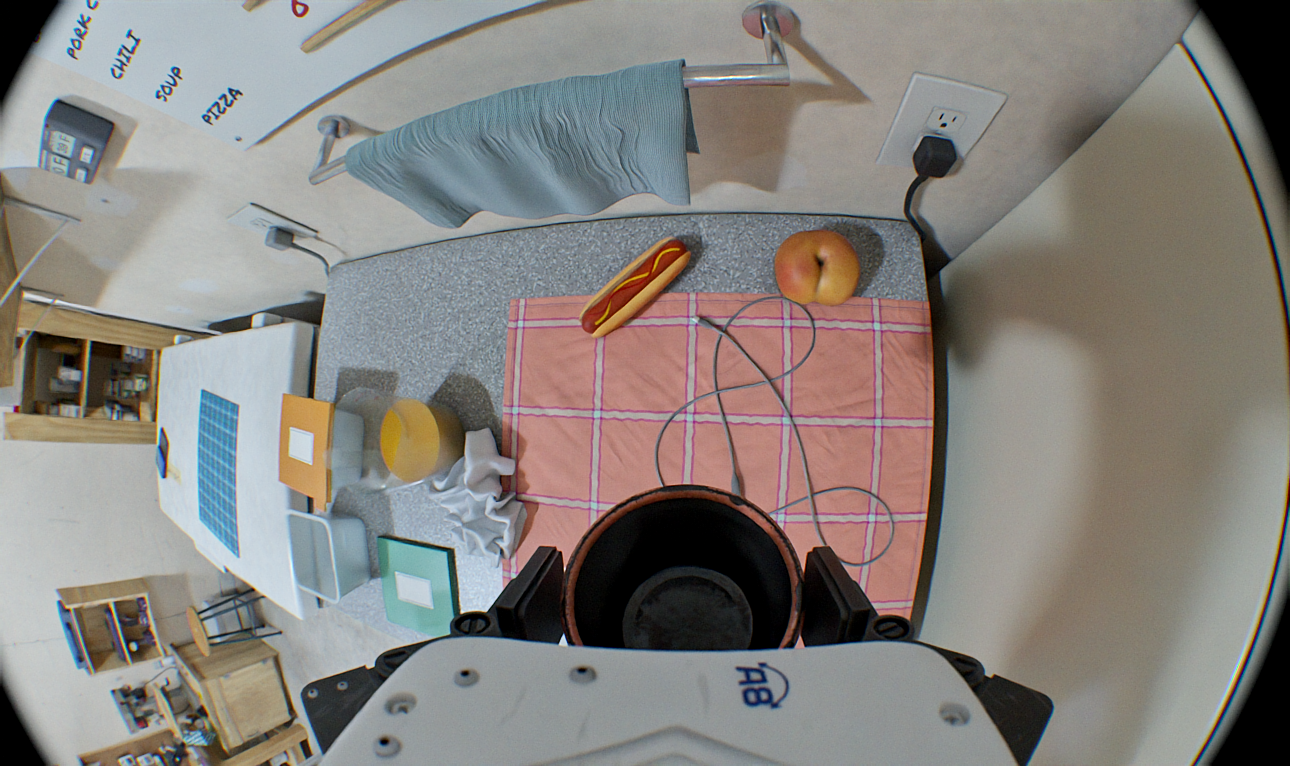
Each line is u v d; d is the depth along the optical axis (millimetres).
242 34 134
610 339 505
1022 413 287
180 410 831
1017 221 270
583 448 505
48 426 450
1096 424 182
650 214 518
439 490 531
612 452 496
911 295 423
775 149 352
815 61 228
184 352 841
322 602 694
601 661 62
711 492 135
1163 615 77
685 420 479
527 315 534
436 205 343
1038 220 237
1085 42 93
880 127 285
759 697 51
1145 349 128
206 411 762
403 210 486
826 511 434
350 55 197
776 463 451
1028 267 265
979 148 265
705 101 295
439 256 579
